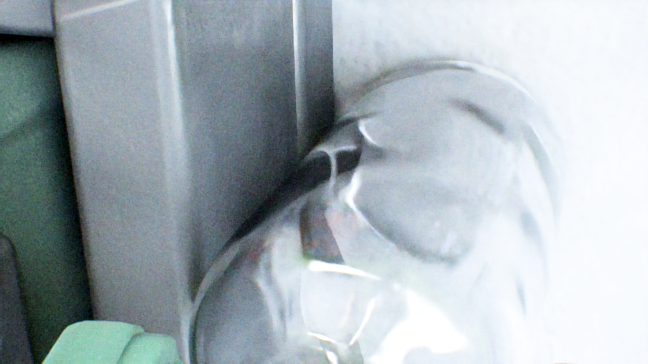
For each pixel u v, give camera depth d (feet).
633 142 0.489
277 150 0.432
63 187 0.391
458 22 0.493
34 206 0.372
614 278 0.523
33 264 0.376
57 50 0.339
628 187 0.500
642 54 0.470
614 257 0.518
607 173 0.500
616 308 0.530
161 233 0.354
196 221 0.355
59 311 0.398
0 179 0.349
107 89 0.336
